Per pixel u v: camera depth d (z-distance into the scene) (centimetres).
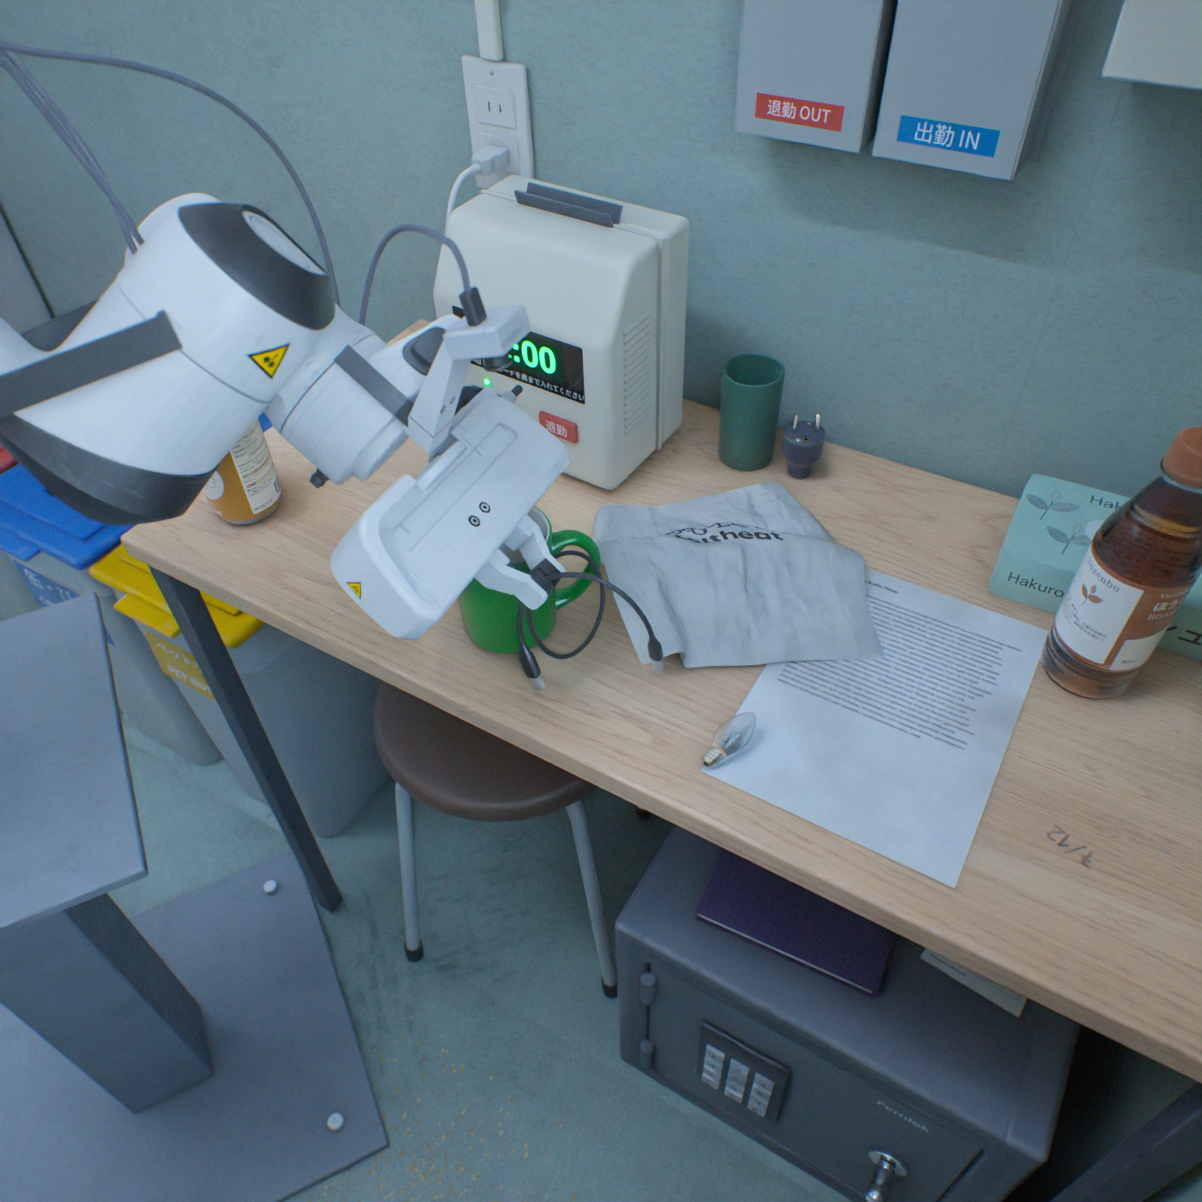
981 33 62.8
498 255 80.6
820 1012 88.7
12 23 118.7
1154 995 55.4
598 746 69.0
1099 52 63.5
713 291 90.6
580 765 68.6
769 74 71.5
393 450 63.6
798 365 90.9
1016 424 83.2
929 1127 87.4
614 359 78.4
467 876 141.3
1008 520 84.4
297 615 79.2
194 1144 116.1
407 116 96.3
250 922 135.8
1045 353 78.0
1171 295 70.5
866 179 76.7
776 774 66.7
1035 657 73.3
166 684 139.9
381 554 54.9
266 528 87.0
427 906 138.2
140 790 153.7
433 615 55.9
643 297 78.5
